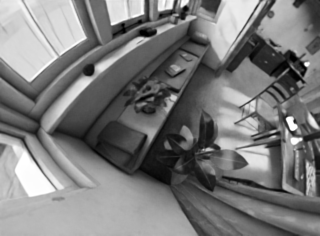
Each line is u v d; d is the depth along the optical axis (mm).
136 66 828
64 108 331
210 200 385
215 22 1128
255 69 2381
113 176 413
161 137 1160
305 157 524
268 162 1223
